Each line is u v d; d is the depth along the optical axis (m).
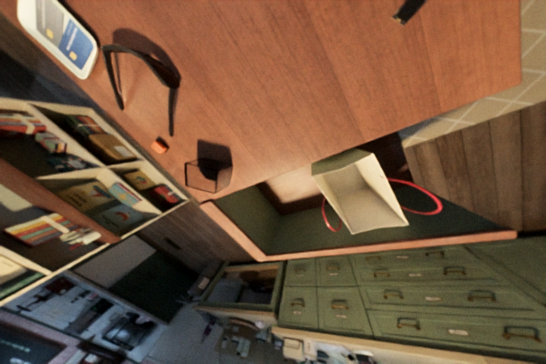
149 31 0.264
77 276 1.900
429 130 0.903
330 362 1.111
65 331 1.983
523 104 0.758
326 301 1.210
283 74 0.253
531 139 0.823
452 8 0.180
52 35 0.301
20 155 1.060
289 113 0.284
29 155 1.093
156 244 2.708
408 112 0.243
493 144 0.872
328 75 0.241
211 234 2.101
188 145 0.377
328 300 1.211
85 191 1.213
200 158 0.391
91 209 1.222
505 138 0.845
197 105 0.316
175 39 0.262
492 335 0.740
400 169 0.561
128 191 1.240
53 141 1.064
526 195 0.972
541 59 0.672
